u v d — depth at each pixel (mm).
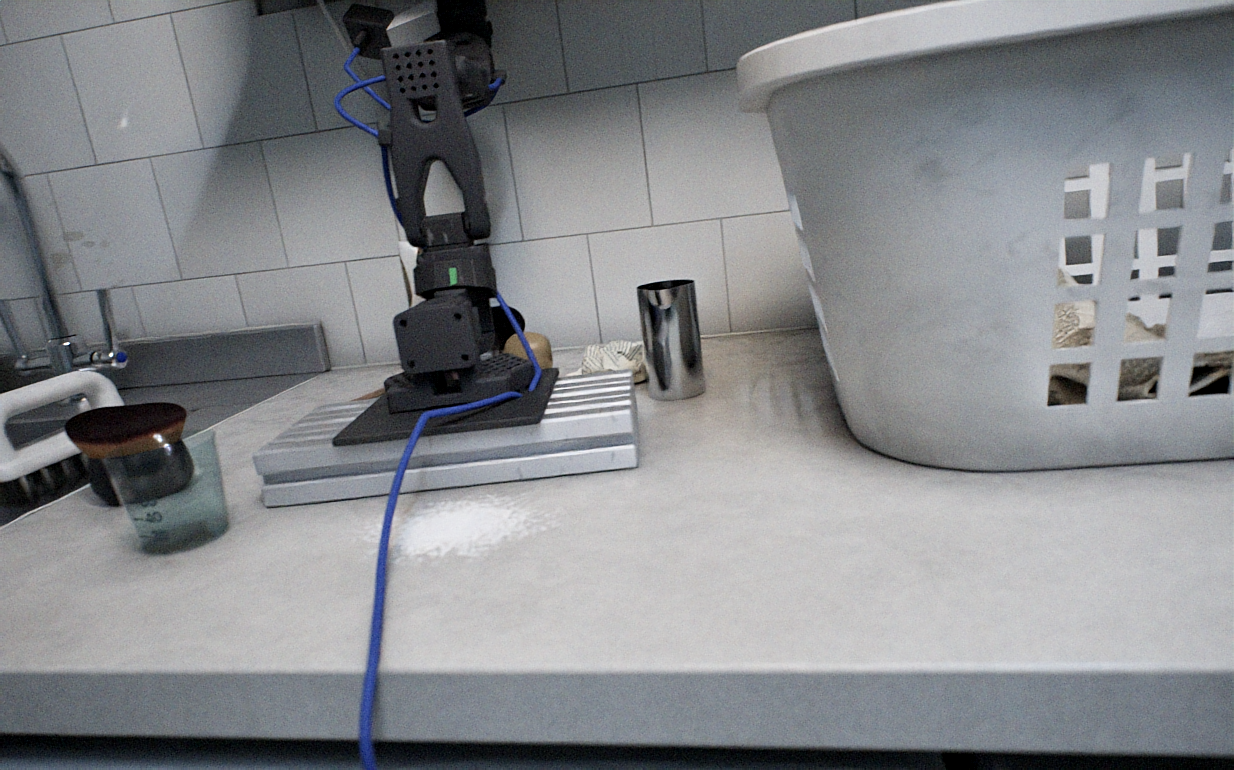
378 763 388
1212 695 280
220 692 360
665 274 908
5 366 1085
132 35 941
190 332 1038
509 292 947
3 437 609
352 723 352
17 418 960
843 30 366
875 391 477
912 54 358
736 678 311
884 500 439
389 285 971
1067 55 360
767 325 904
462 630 362
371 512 517
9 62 977
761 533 419
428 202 934
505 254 935
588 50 856
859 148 406
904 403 463
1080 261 829
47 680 377
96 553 507
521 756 381
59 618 424
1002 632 310
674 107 857
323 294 990
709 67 840
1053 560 357
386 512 434
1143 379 438
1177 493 404
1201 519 376
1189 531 367
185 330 1038
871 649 310
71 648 391
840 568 373
